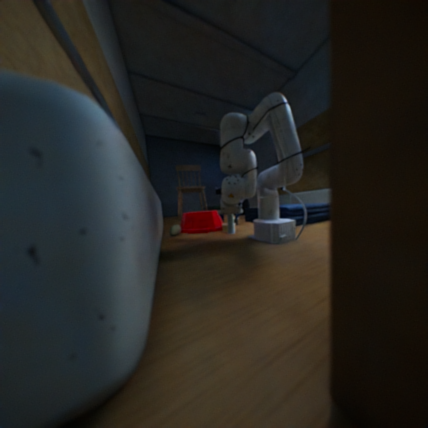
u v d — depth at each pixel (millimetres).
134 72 1282
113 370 83
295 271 244
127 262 93
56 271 68
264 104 334
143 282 118
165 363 112
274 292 191
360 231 66
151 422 81
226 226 662
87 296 75
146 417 83
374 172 60
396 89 52
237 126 384
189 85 1459
